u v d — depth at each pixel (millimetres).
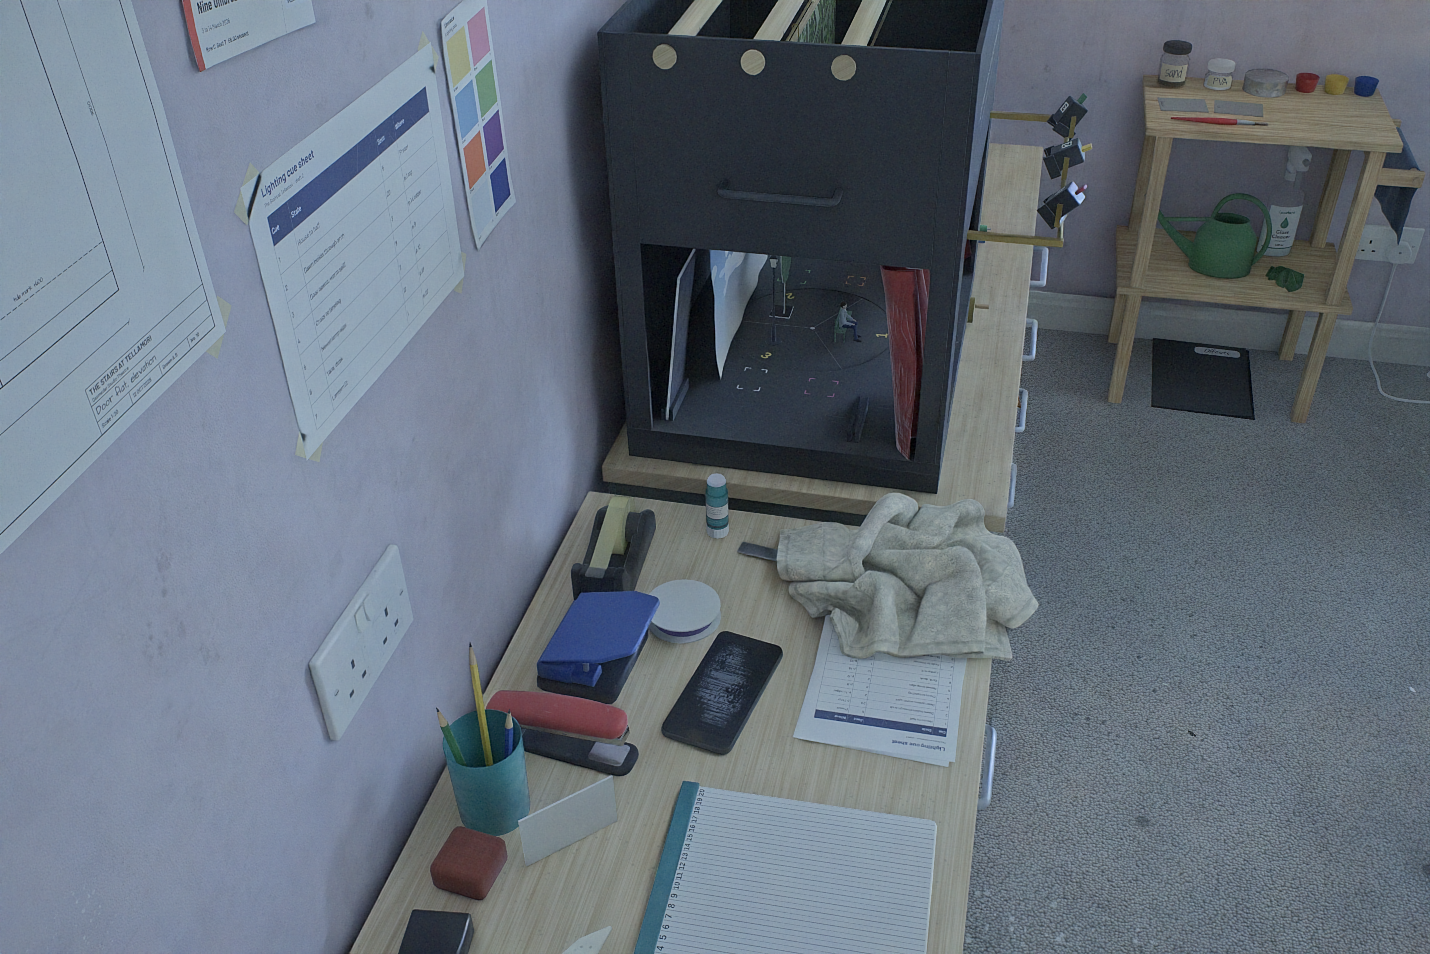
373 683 1085
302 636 977
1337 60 2783
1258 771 2149
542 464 1458
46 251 666
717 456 1592
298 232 901
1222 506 2709
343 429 1000
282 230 881
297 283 907
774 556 1457
